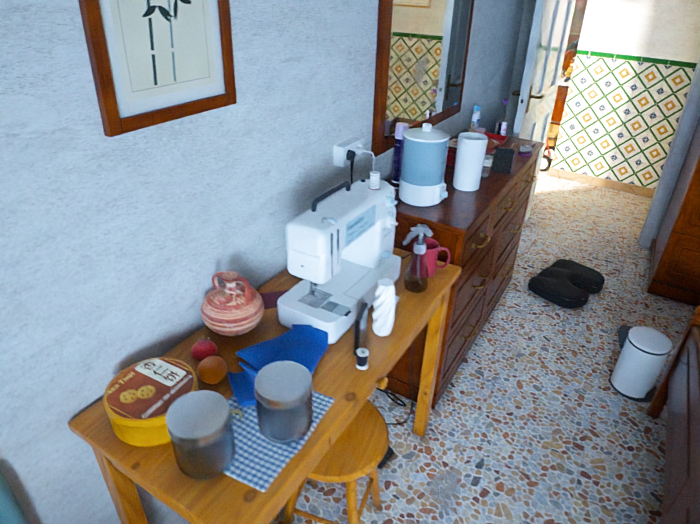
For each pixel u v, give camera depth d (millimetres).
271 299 1364
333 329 1181
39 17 732
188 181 1098
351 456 1278
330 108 1511
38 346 889
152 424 902
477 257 1908
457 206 1743
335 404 1038
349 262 1416
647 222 3264
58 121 807
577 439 1888
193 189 1118
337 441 1321
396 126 1828
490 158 2125
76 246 902
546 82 2884
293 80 1317
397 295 1403
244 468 893
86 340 978
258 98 1219
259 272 1433
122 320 1045
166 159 1028
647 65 3771
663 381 1901
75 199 874
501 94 3218
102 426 965
